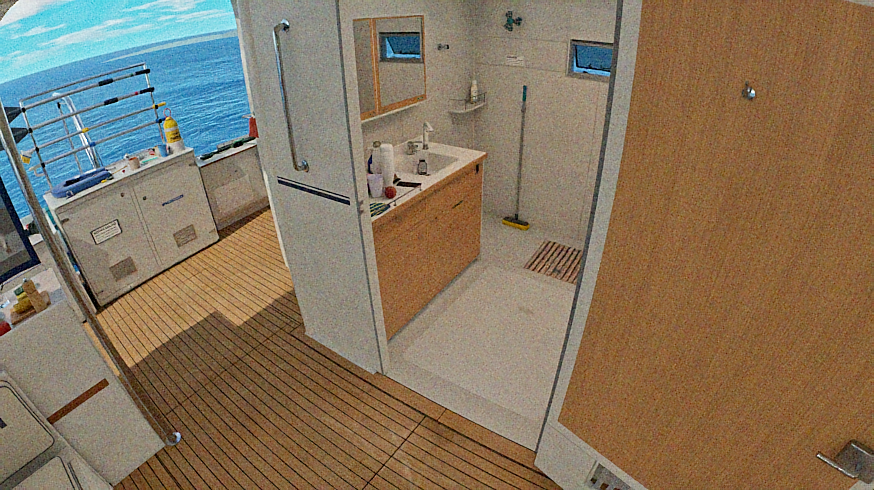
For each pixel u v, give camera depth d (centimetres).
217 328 249.4
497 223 362.4
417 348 236.4
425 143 272.6
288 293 281.8
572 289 280.1
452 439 184.3
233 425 187.2
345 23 128.2
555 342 237.1
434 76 274.0
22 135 208.5
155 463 163.2
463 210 266.4
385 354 214.0
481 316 259.1
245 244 340.6
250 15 149.0
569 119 290.7
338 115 147.2
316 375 218.5
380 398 205.7
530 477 165.3
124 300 272.1
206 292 282.3
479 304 269.2
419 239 231.1
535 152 319.5
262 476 164.3
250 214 390.2
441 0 253.2
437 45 265.5
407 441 183.6
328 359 229.0
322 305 221.6
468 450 178.9
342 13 125.5
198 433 181.0
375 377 217.9
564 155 306.6
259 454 174.1
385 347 212.0
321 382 214.3
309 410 198.0
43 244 210.6
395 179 224.9
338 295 206.3
